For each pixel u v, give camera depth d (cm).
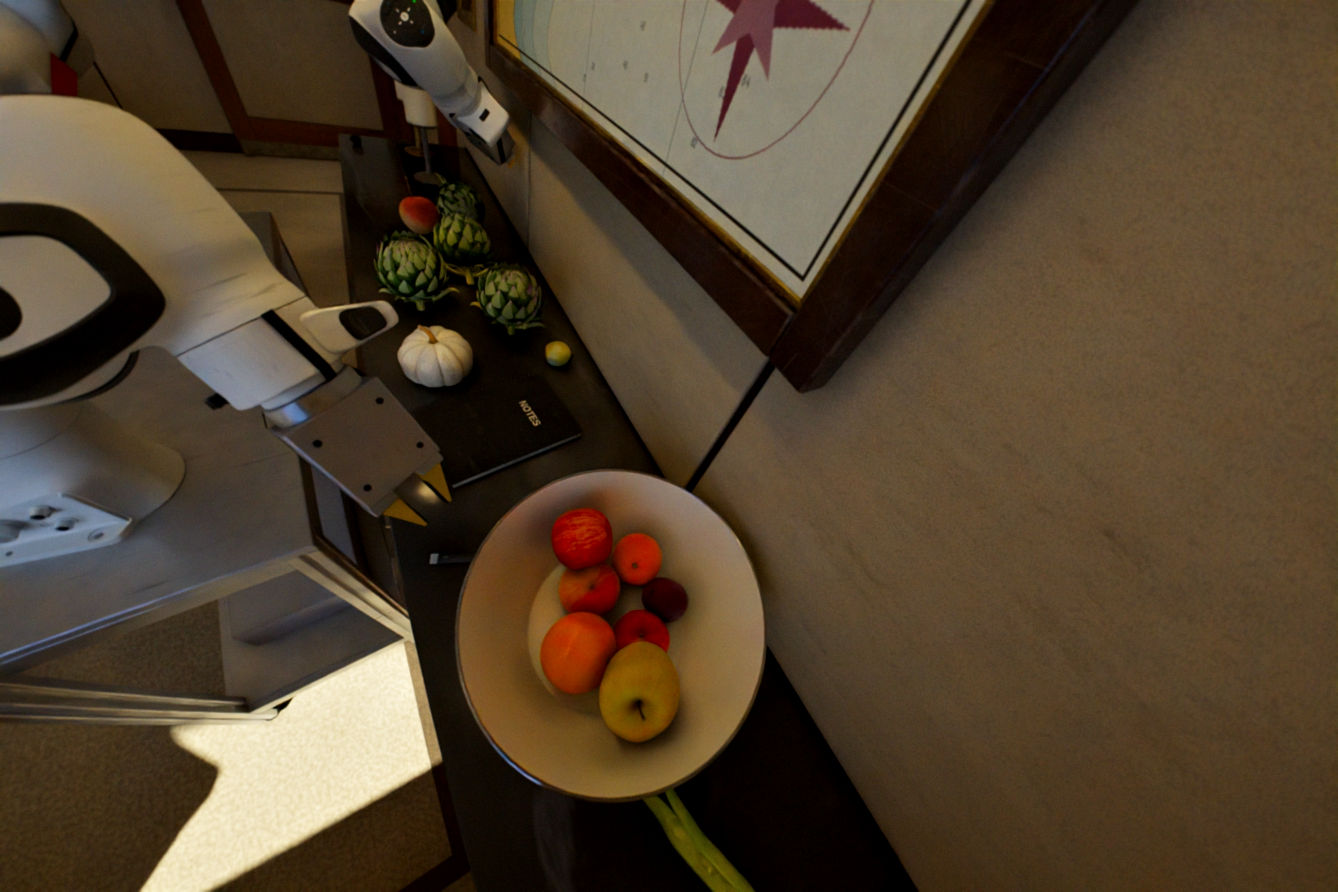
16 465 30.9
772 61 24.4
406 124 241.2
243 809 71.4
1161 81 12.8
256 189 203.6
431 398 54.7
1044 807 23.0
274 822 71.8
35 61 41.2
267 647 79.2
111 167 15.9
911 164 18.4
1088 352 16.9
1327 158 10.4
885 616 30.7
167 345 20.0
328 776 79.1
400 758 85.2
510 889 27.7
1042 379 18.7
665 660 32.9
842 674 36.5
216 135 210.5
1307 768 13.4
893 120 19.7
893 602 29.7
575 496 41.9
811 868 34.1
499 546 35.2
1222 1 11.1
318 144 237.5
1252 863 15.1
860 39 19.7
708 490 48.6
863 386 27.5
